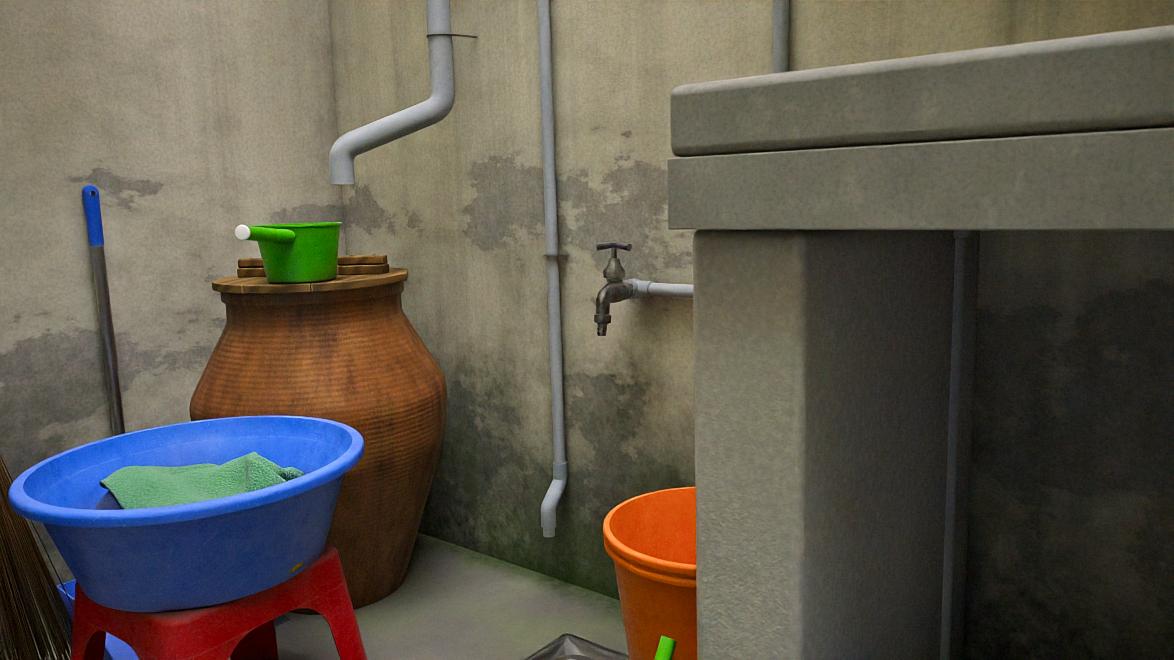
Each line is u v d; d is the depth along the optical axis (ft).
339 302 4.596
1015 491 3.519
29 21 4.491
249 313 4.598
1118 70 1.580
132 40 4.900
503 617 4.807
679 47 4.210
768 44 3.918
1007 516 3.553
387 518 4.823
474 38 5.064
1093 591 3.388
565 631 4.632
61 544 3.160
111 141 4.851
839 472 2.428
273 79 5.603
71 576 4.850
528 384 5.186
